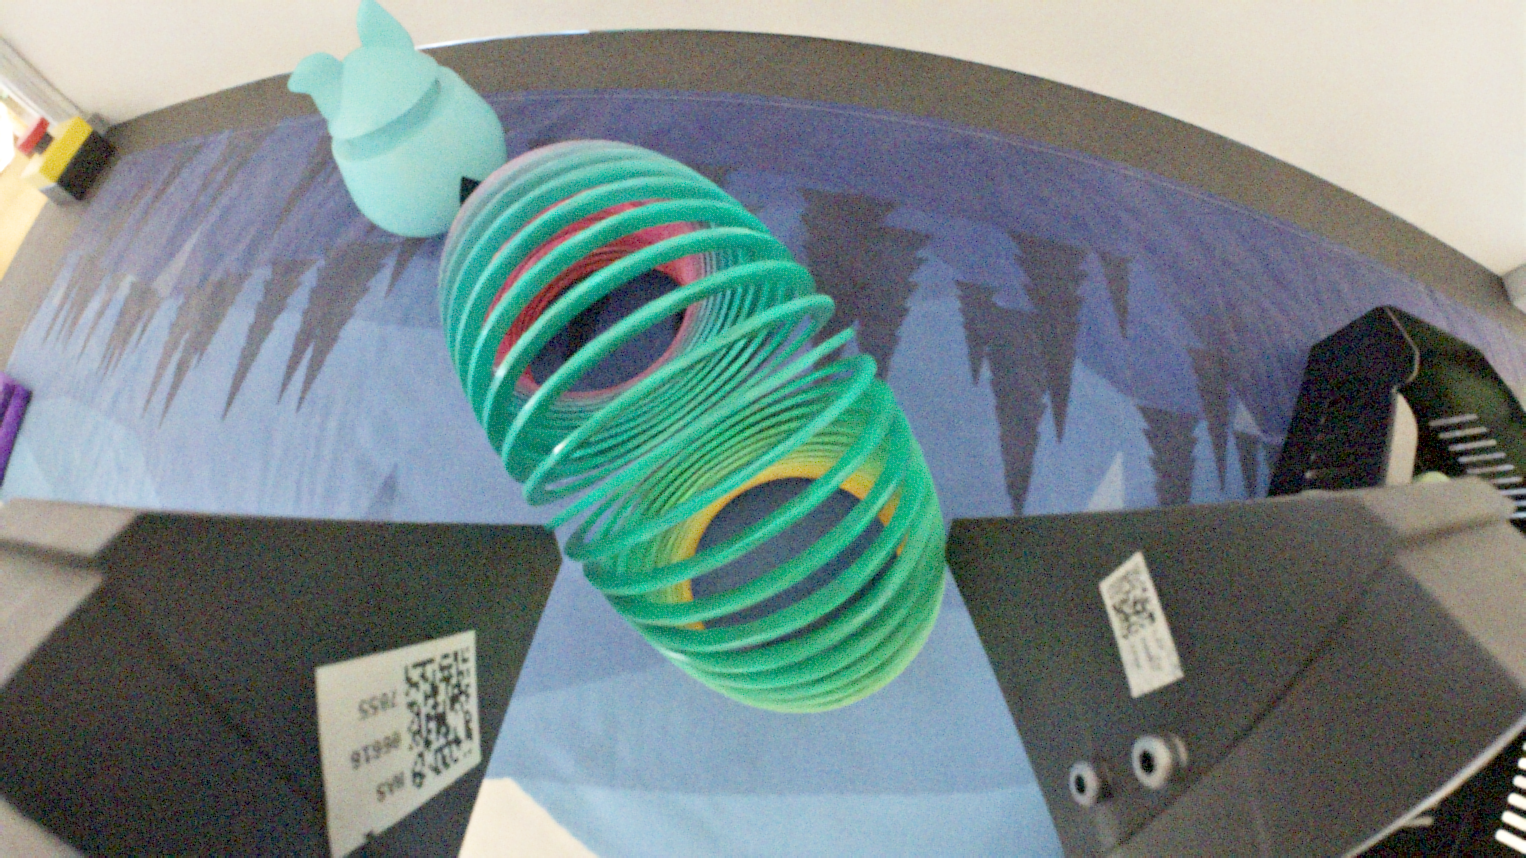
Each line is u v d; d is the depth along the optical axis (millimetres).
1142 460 184
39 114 235
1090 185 227
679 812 149
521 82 255
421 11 250
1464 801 120
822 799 150
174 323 211
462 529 73
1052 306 205
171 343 207
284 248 223
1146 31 207
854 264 210
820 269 209
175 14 210
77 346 211
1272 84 203
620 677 163
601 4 251
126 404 196
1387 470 117
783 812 149
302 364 200
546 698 160
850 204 220
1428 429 167
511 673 84
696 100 243
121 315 216
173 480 182
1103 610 59
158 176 258
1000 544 91
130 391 198
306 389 196
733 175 225
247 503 179
